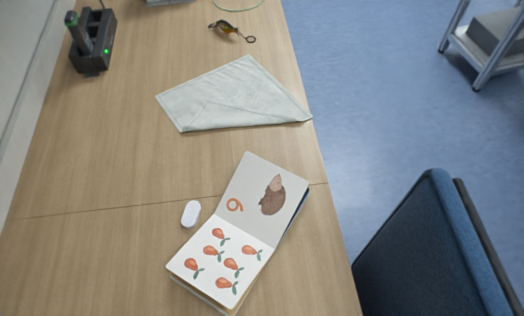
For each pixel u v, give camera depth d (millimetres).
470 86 1928
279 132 815
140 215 708
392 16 2308
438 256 462
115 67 963
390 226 594
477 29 1860
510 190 1560
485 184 1582
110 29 1001
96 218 707
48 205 727
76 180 760
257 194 680
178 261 614
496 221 1480
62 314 605
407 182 1601
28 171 777
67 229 695
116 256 661
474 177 1604
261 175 684
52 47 972
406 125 1788
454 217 438
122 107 877
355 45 2153
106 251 667
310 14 2347
